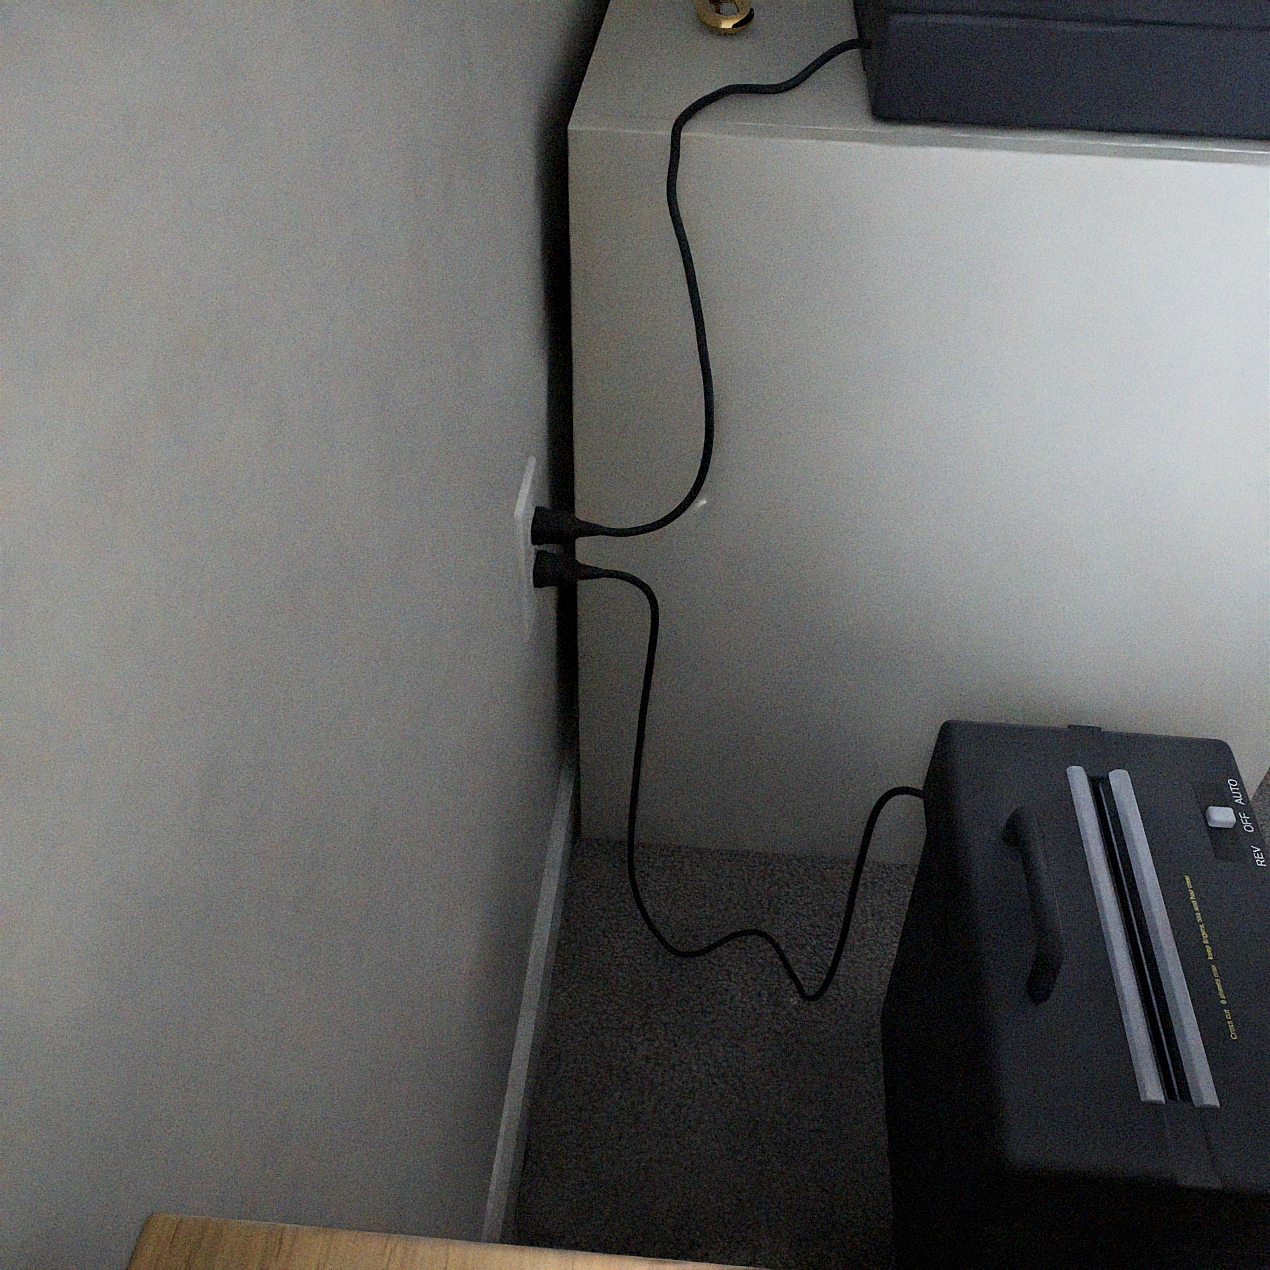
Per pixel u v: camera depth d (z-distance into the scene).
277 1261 0.234
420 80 0.465
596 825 1.208
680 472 0.906
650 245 0.784
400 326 0.462
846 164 0.739
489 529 0.686
